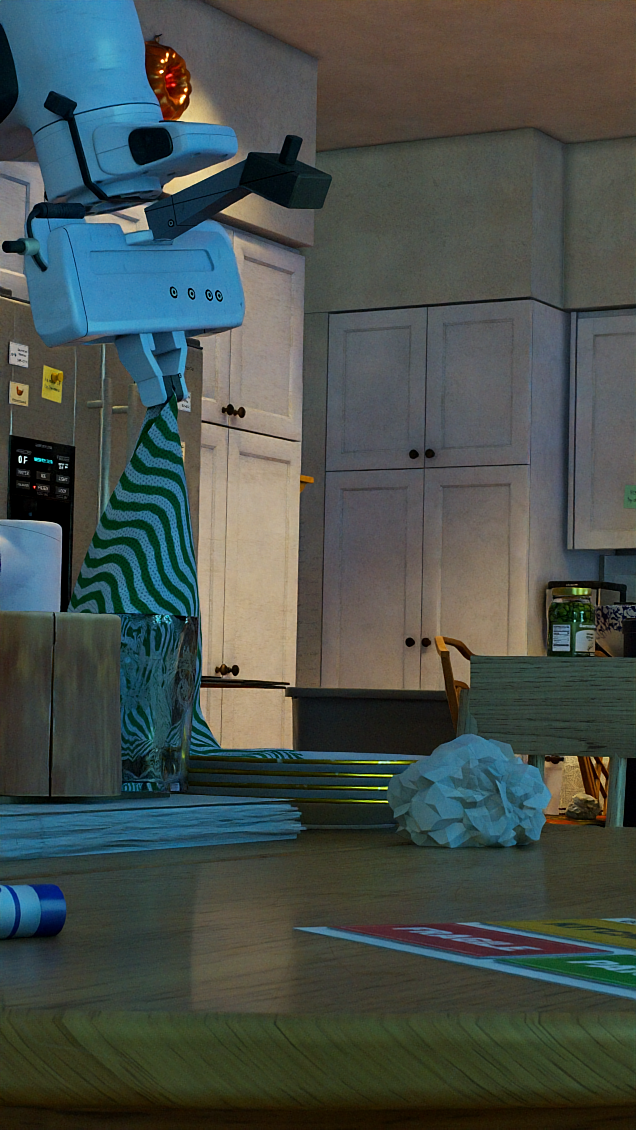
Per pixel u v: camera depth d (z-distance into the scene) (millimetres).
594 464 7718
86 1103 570
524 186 7599
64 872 1038
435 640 4696
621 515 7658
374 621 7782
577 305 7756
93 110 1509
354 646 7814
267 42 6602
